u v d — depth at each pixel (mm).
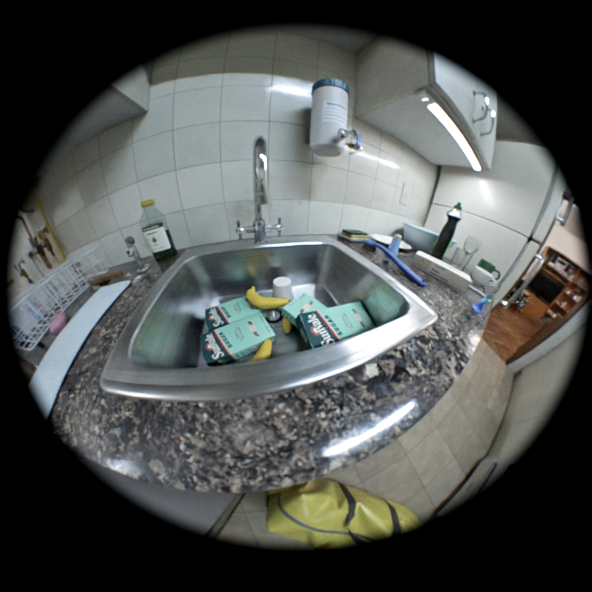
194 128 166
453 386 568
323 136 215
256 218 369
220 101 126
